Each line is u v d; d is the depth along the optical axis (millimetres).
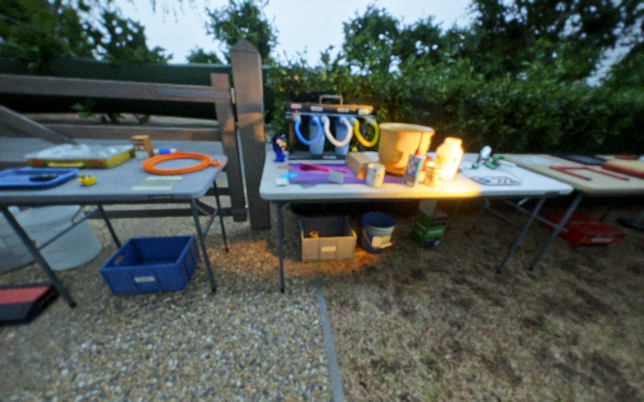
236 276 1525
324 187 1099
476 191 1185
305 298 1399
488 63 40908
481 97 1836
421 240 1901
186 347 1107
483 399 980
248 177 1767
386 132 1197
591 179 1411
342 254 1694
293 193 1029
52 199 900
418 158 1075
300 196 1041
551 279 1663
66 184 975
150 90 1413
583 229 2050
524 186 1265
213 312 1281
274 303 1352
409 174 1142
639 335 1296
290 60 1578
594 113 2194
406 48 39224
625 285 1650
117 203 981
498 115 1991
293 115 1347
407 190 1122
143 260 1574
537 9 10474
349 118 1405
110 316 1226
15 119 1383
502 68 41654
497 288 1557
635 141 2407
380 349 1146
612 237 2035
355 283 1528
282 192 1023
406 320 1301
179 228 1984
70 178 1018
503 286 1575
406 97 1875
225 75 1434
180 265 1348
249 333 1184
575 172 1576
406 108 1754
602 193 1386
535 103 1981
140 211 1807
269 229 2044
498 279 1634
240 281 1492
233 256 1698
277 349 1119
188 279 1444
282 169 1300
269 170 1273
